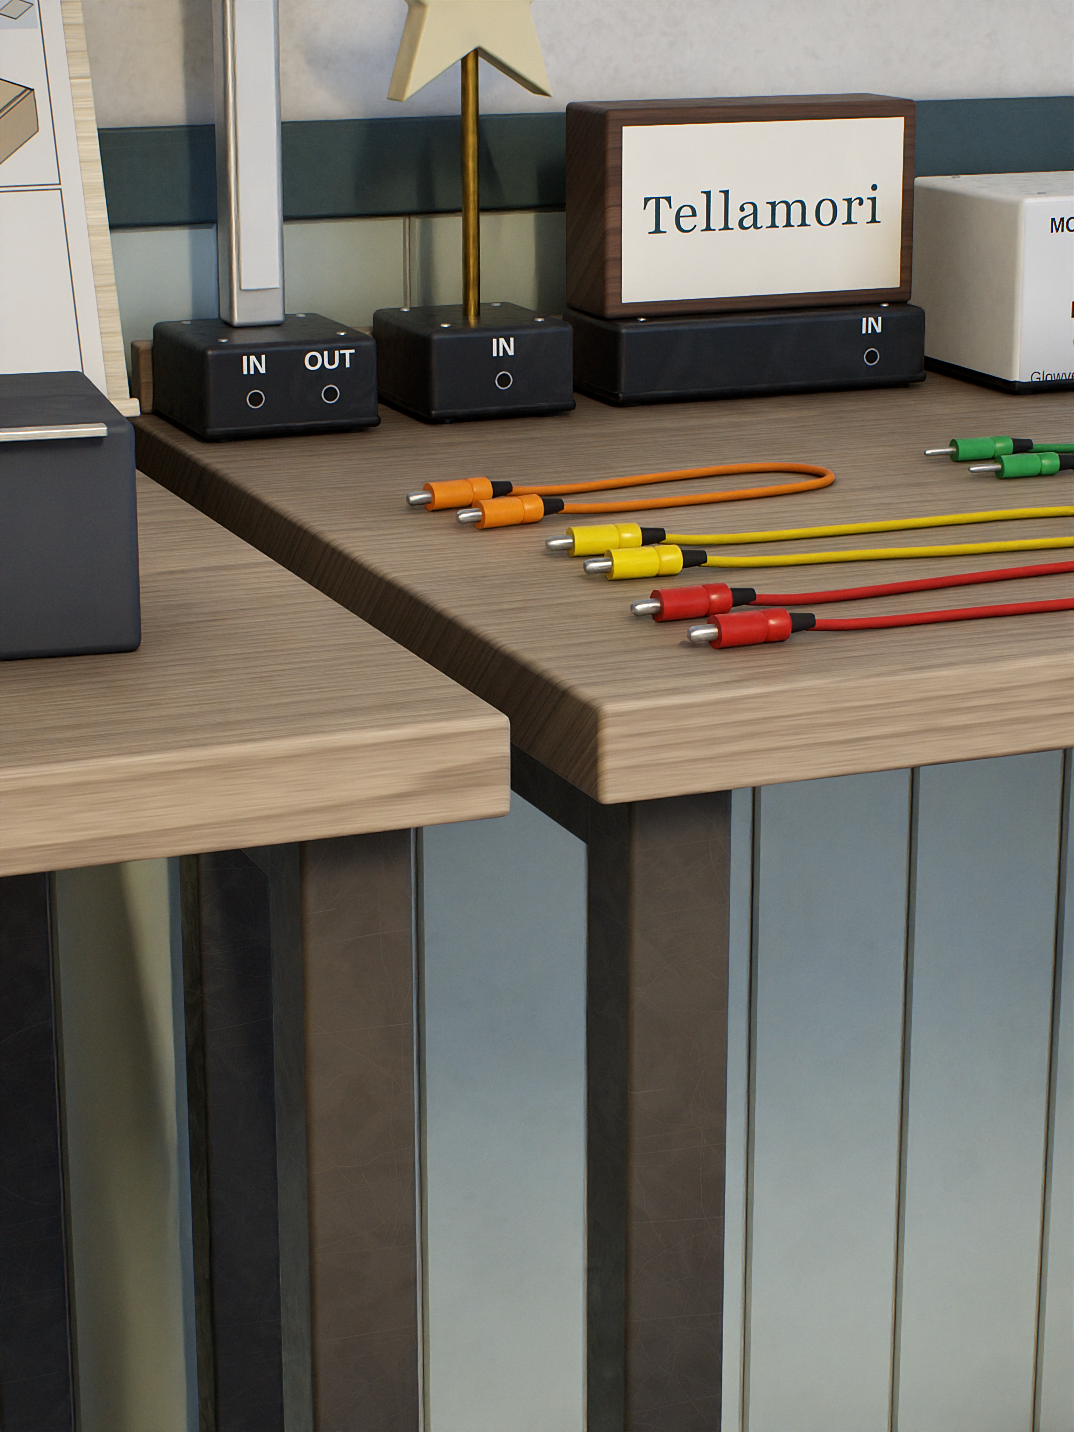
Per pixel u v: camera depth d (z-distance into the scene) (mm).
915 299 1553
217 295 1492
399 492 1259
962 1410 1820
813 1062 1722
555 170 1534
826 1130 1737
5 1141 1482
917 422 1411
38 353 1317
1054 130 1632
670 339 1445
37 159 1325
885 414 1432
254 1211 1540
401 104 1505
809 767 976
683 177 1443
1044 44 1626
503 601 1075
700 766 961
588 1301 1064
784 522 1201
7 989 1463
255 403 1361
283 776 911
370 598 1135
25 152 1323
